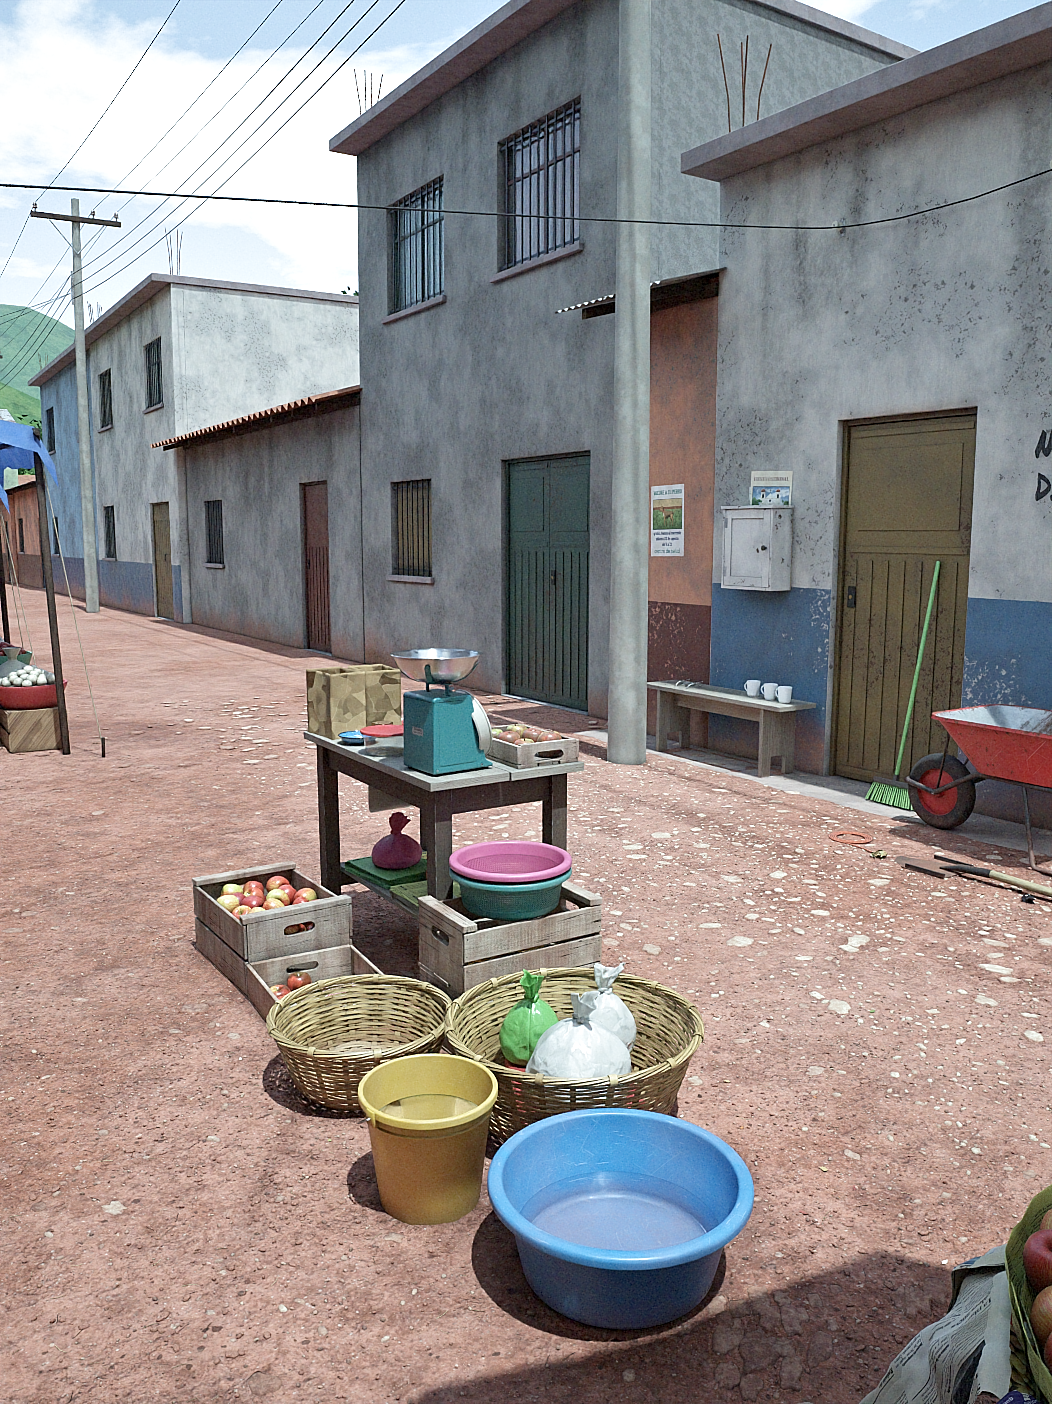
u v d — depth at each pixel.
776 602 6.507
